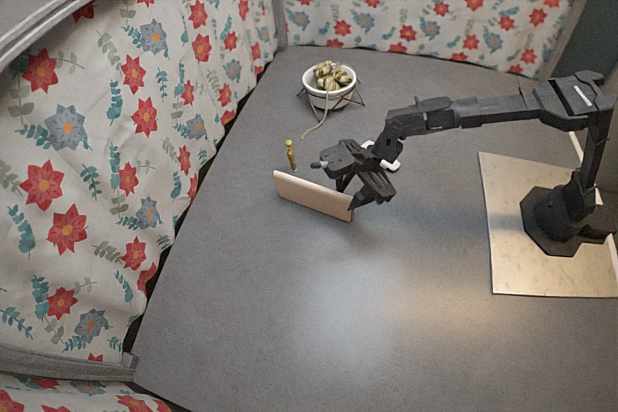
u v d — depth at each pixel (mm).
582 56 941
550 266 532
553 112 324
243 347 492
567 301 486
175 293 556
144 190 534
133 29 419
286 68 1029
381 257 592
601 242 537
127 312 484
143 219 522
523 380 409
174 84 566
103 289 416
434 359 461
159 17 470
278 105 898
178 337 499
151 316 523
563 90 336
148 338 494
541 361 423
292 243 621
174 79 560
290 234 634
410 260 584
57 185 323
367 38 1074
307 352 485
